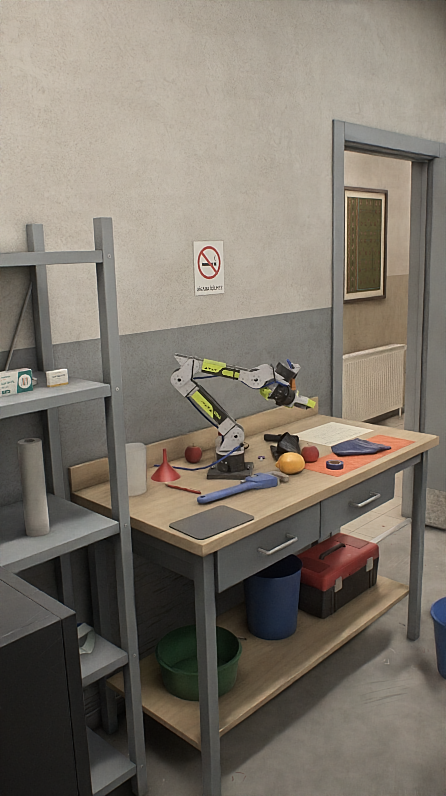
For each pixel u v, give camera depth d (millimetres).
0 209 1825
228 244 2485
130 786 2044
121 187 2106
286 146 2651
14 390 1637
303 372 2921
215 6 2289
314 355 2963
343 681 2528
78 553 2167
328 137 2840
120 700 2371
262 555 1924
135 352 2233
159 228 2239
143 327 2244
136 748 1963
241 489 2046
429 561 3477
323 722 2308
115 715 2278
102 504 1996
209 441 2523
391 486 2427
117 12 2010
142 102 2121
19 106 1825
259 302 2652
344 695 2447
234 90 2406
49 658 672
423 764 2098
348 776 2061
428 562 3467
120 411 1763
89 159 2008
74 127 1957
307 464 2313
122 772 1945
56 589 2121
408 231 6248
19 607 700
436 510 3850
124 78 2060
